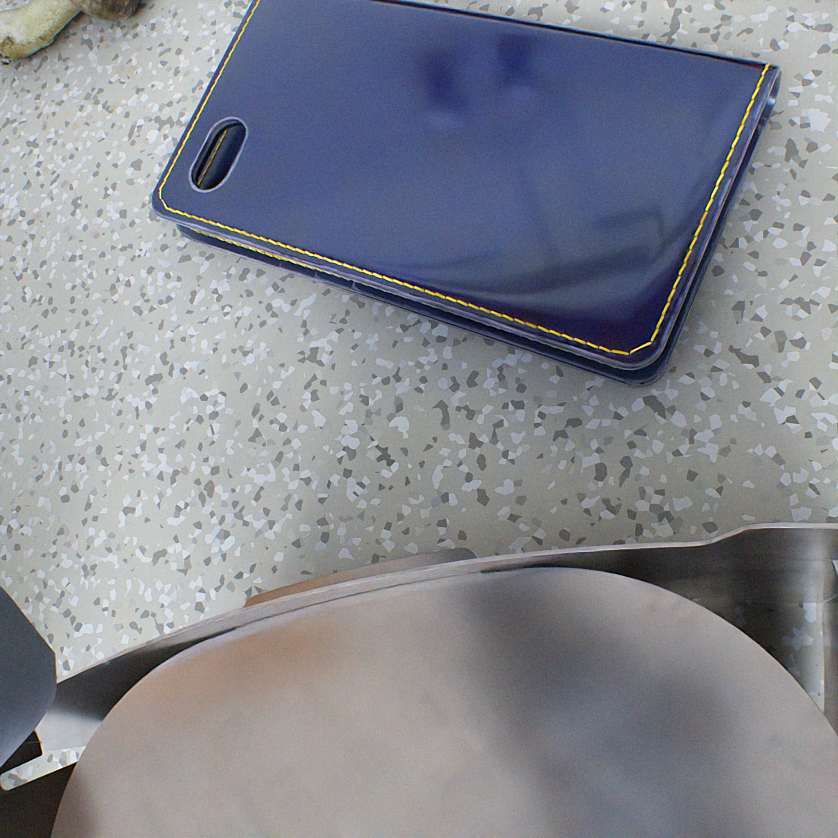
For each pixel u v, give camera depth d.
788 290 0.190
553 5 0.228
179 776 0.112
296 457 0.219
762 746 0.092
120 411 0.241
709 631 0.096
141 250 0.253
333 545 0.210
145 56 0.273
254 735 0.111
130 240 0.255
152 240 0.252
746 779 0.091
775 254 0.193
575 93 0.201
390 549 0.205
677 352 0.194
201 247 0.246
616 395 0.197
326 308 0.227
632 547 0.093
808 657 0.171
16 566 0.239
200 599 0.218
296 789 0.107
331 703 0.108
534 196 0.198
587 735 0.098
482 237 0.199
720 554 0.098
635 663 0.098
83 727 0.140
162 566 0.224
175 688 0.116
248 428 0.226
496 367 0.208
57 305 0.258
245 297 0.236
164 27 0.274
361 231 0.210
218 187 0.228
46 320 0.258
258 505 0.219
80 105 0.277
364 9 0.228
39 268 0.265
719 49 0.210
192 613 0.218
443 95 0.213
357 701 0.107
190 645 0.118
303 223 0.217
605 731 0.097
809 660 0.170
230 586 0.216
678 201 0.186
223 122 0.235
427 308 0.211
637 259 0.186
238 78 0.236
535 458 0.199
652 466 0.190
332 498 0.213
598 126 0.197
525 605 0.104
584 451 0.196
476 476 0.202
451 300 0.198
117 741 0.117
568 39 0.205
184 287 0.244
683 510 0.186
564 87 0.202
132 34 0.278
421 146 0.211
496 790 0.099
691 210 0.185
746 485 0.183
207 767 0.112
